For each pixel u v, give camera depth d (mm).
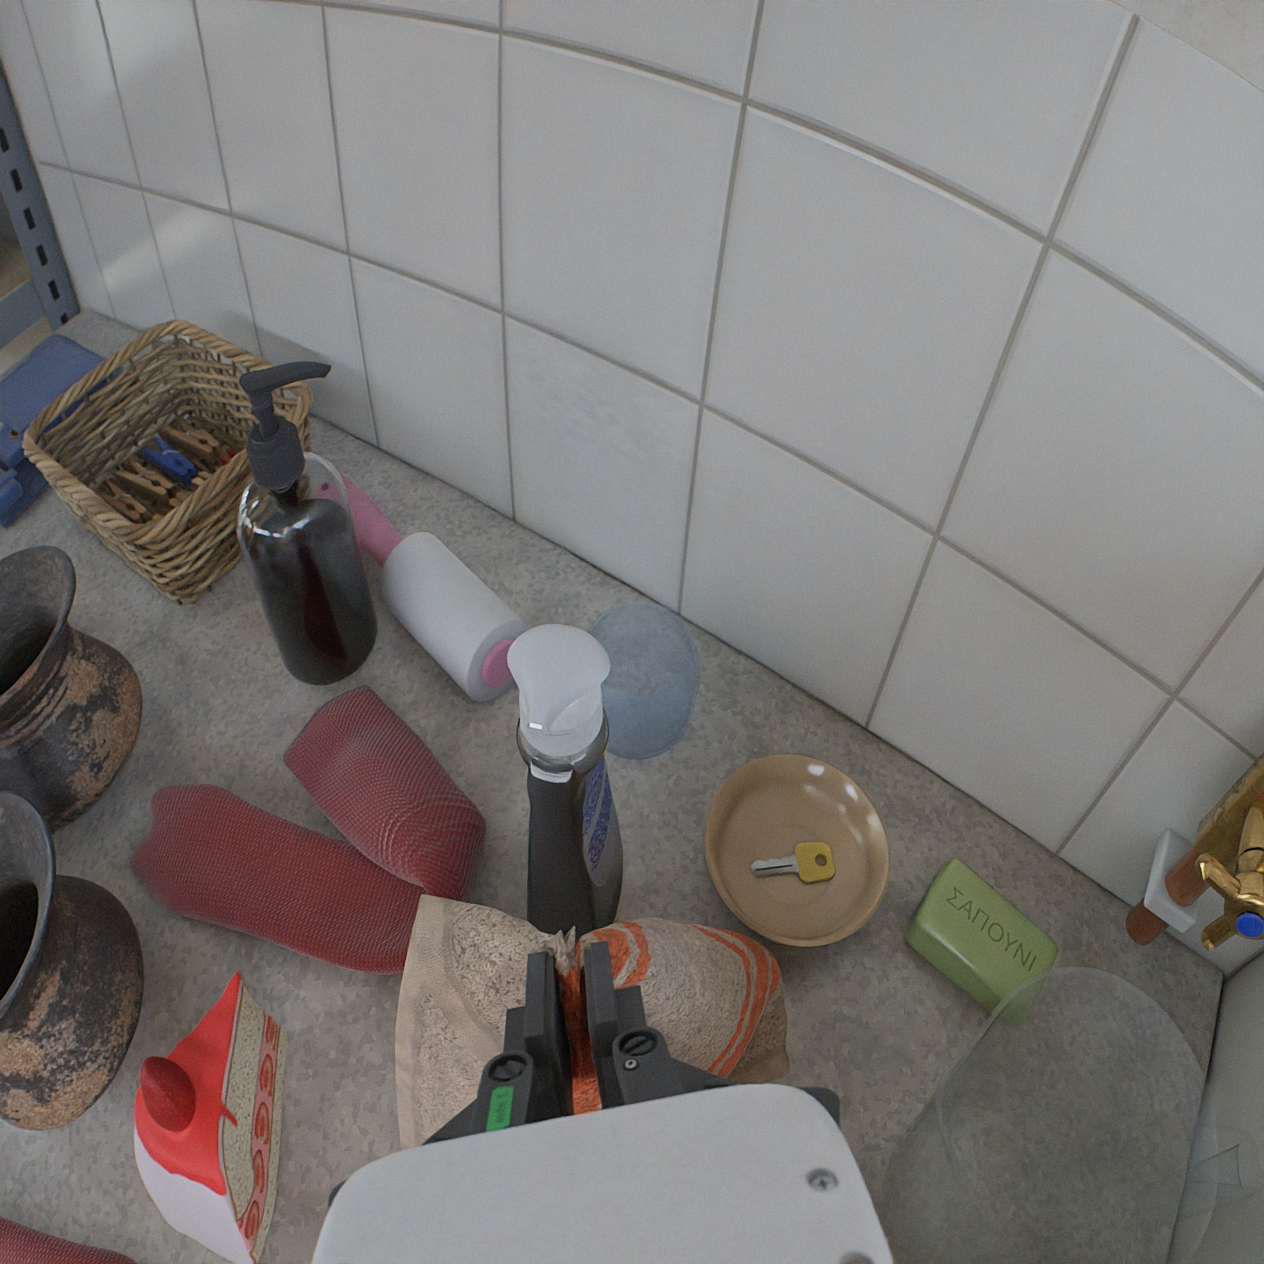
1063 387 323
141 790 390
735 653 538
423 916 219
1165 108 222
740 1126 142
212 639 440
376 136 336
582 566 536
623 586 538
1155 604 379
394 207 371
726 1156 135
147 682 416
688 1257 114
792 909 466
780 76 266
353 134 338
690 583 512
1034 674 445
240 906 364
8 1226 268
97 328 525
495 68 293
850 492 413
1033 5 213
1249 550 334
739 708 521
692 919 457
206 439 481
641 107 293
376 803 391
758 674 536
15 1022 255
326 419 533
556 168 328
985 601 426
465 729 465
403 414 499
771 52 259
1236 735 408
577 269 371
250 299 462
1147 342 291
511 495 519
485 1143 138
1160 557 360
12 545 419
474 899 427
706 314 366
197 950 370
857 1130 435
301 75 312
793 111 276
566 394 437
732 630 527
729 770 501
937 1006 475
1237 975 535
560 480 491
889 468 392
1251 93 204
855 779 523
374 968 378
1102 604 393
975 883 478
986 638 443
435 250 387
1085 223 267
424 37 285
